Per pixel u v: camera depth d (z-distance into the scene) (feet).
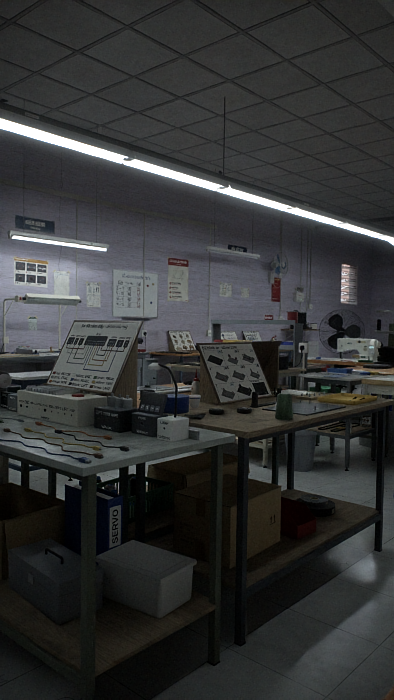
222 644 6.858
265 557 7.721
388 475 14.810
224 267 28.719
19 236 20.095
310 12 12.926
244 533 6.791
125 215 23.713
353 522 9.155
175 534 7.885
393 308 40.413
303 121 19.772
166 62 15.499
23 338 20.365
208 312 27.921
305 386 15.988
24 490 8.333
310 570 8.974
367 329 41.234
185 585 6.391
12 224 19.876
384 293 40.832
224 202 28.526
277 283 32.324
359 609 7.757
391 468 15.551
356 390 34.579
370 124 20.005
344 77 16.265
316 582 8.556
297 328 17.086
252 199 19.448
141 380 21.412
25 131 12.914
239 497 6.785
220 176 17.643
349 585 8.473
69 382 7.609
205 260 27.609
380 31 13.710
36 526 7.216
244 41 14.290
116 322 7.616
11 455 5.829
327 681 6.172
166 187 25.442
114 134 21.464
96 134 14.031
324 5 12.636
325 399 9.192
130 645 5.561
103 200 22.823
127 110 19.029
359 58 15.104
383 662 6.538
